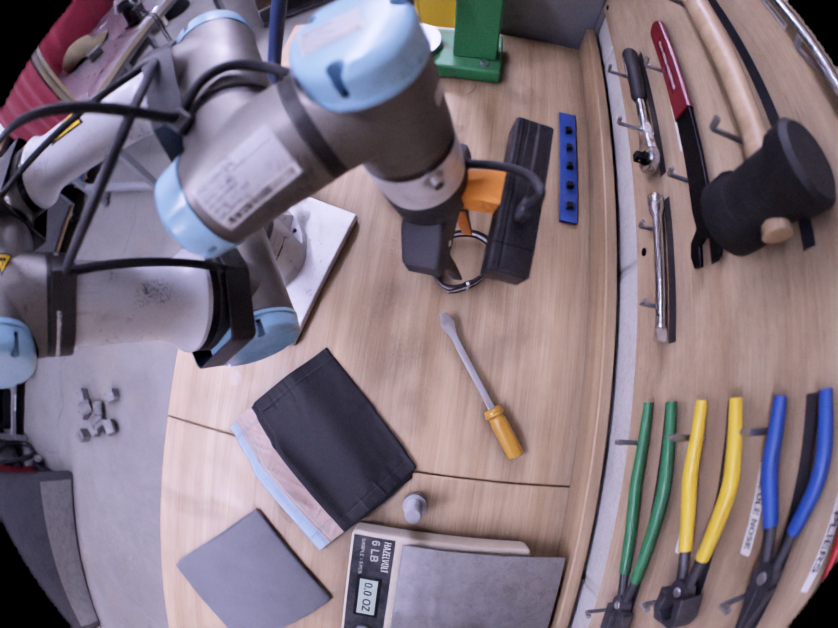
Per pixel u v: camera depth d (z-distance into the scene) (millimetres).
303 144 166
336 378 505
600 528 415
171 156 197
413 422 499
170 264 248
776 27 134
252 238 347
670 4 294
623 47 451
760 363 201
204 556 446
